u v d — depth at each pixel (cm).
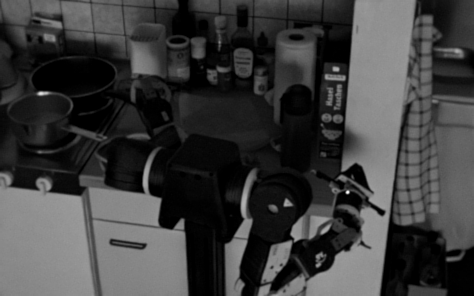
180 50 237.8
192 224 162.1
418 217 272.1
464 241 311.8
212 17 247.4
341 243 165.9
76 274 229.6
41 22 254.1
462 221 307.0
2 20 263.7
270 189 149.5
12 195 218.6
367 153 202.7
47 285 234.4
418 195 268.3
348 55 216.6
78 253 225.0
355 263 222.1
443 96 278.1
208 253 166.2
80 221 218.5
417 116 255.9
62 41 253.6
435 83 284.7
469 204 301.3
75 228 220.2
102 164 211.4
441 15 393.4
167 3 248.2
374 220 213.2
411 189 267.2
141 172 160.2
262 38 244.1
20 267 232.8
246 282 163.6
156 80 192.7
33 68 255.9
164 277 224.5
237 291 165.2
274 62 241.2
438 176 270.2
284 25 243.9
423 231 309.0
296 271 162.3
